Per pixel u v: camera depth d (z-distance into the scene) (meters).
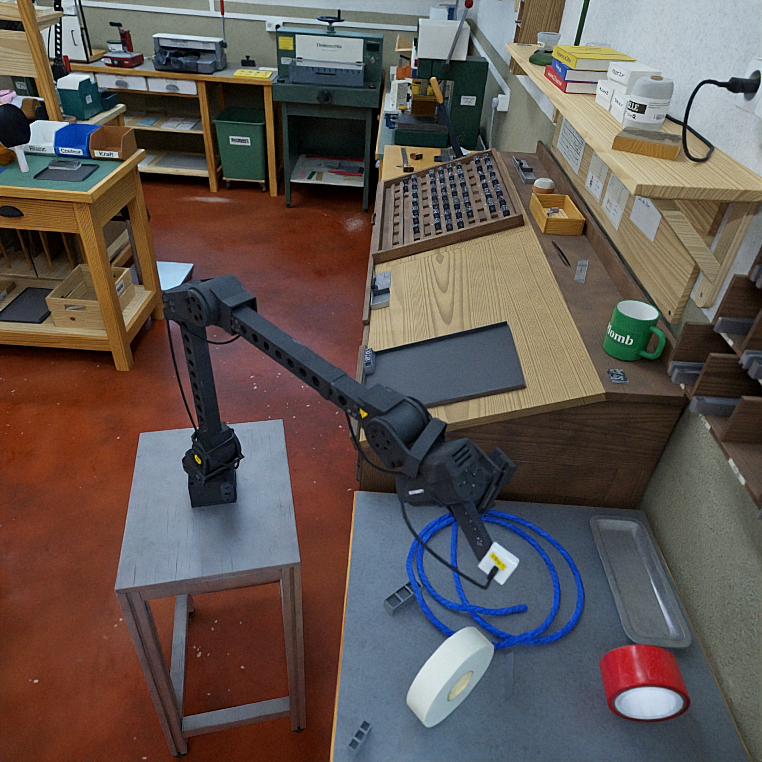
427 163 2.795
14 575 2.012
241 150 4.792
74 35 4.364
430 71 3.016
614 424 1.099
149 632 1.247
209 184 5.115
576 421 1.099
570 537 1.128
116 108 3.449
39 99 3.492
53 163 2.569
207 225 4.420
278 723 1.681
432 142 3.165
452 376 1.213
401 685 0.889
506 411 1.085
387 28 4.765
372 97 4.216
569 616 0.996
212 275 3.796
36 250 3.546
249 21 4.786
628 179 0.898
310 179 4.707
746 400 0.722
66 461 2.438
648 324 1.076
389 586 1.021
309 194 5.061
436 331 1.370
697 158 0.955
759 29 0.959
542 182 1.812
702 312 1.057
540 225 1.634
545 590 1.033
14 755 1.593
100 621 1.896
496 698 0.882
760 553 0.866
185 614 1.779
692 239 0.956
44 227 2.513
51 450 2.483
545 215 1.596
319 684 1.772
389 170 2.682
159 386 2.860
